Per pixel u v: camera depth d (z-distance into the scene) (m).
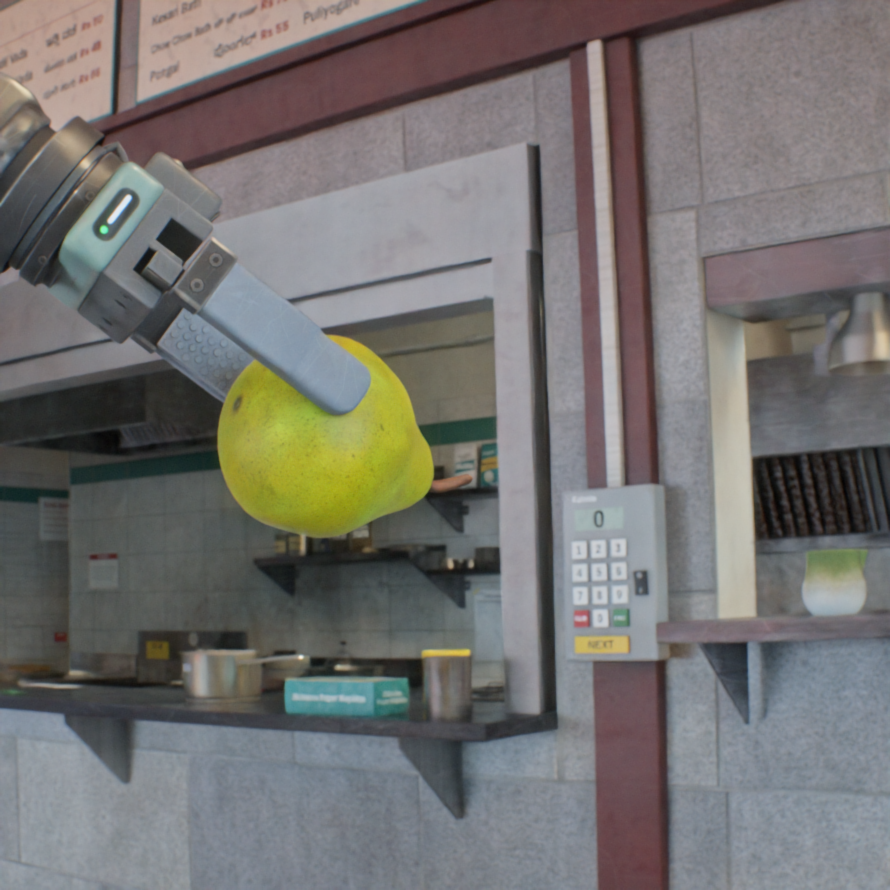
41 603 8.952
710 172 2.221
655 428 2.238
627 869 2.179
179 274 0.430
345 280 2.639
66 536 9.154
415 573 6.212
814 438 4.447
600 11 2.310
